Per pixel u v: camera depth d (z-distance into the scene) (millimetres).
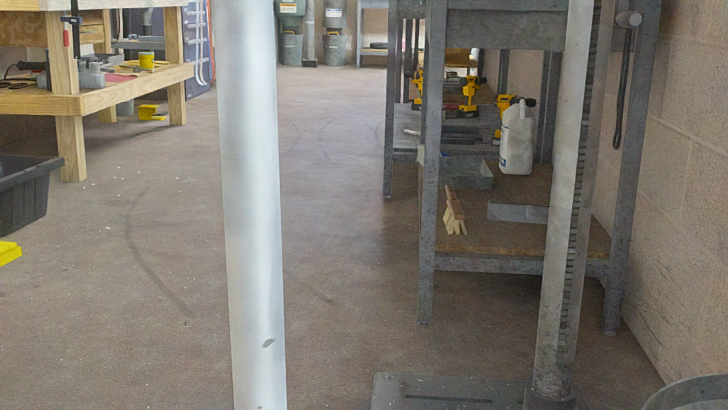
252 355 316
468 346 1814
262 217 300
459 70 8736
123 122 4790
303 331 1875
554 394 1344
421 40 9135
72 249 2429
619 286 1845
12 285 2124
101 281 2167
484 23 1731
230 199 299
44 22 3173
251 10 275
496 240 1938
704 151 1491
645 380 1670
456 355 1767
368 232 2672
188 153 3913
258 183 296
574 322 1310
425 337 1857
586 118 1196
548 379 1340
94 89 3357
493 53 5573
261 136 291
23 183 2586
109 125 4672
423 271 1873
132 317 1933
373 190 3251
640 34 1679
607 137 2231
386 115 3026
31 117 4312
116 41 4970
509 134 2629
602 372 1702
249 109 287
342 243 2547
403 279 2235
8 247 2306
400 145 3148
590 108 1196
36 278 2179
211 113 5225
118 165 3609
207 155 3875
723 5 1426
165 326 1885
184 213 2851
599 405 1562
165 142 4185
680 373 1570
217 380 1628
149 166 3603
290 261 2364
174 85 4650
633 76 1720
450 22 1736
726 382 827
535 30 1727
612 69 2207
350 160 3833
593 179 1243
